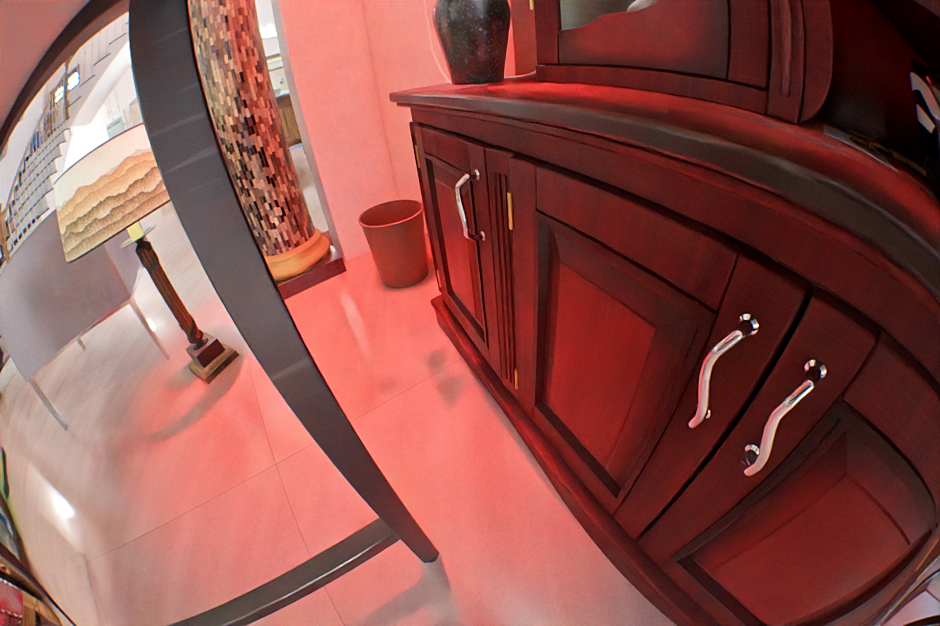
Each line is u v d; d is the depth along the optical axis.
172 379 0.986
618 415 0.388
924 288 0.080
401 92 0.624
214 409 0.878
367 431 0.805
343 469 0.303
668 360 0.299
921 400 0.091
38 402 0.882
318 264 1.334
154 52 0.092
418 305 1.173
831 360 0.154
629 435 0.391
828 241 0.145
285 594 0.347
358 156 1.276
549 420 0.575
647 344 0.307
